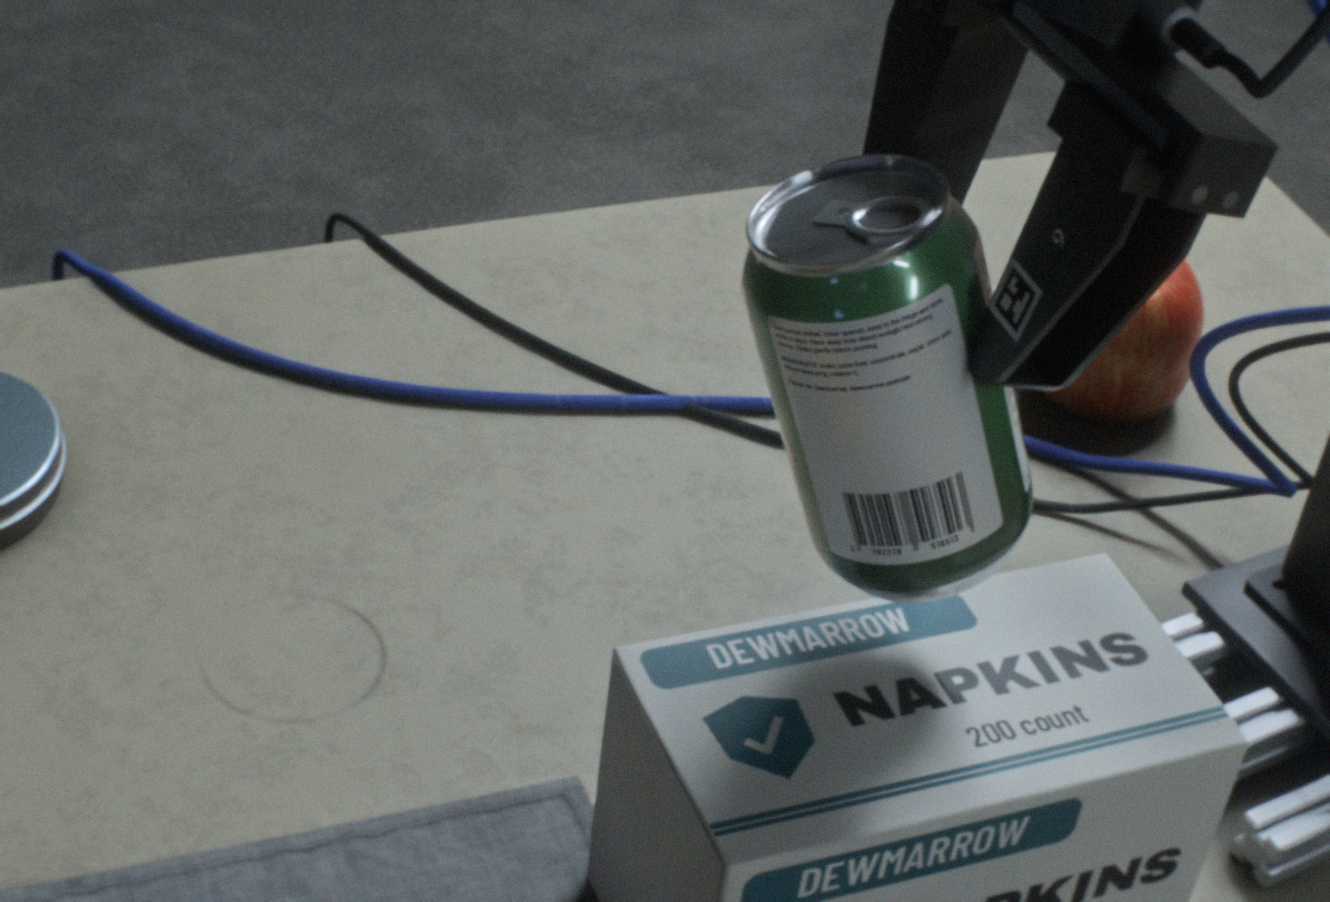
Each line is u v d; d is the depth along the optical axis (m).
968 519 0.619
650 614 0.834
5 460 0.835
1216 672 0.826
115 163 2.450
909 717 0.656
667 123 2.619
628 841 0.680
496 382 0.937
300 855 0.725
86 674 0.781
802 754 0.640
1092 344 0.586
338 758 0.762
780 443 0.922
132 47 2.660
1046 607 0.701
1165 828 0.672
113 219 2.362
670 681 0.659
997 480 0.620
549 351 0.953
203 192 2.418
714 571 0.856
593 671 0.807
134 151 2.473
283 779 0.752
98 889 0.704
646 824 0.661
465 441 0.904
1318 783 0.763
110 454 0.878
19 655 0.785
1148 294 0.570
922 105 0.621
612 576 0.848
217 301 0.965
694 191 2.505
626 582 0.846
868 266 0.578
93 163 2.447
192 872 0.714
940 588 0.631
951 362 0.593
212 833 0.729
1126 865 0.677
